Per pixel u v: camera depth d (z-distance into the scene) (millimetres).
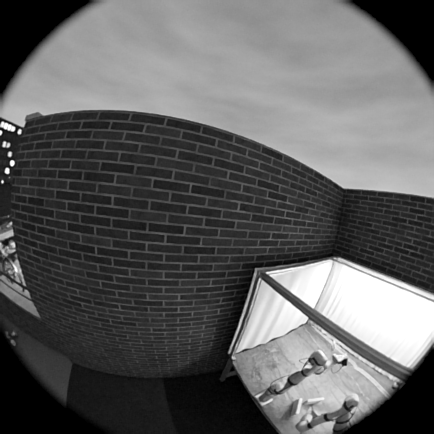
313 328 1367
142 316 816
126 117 616
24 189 364
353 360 618
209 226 903
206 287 963
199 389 909
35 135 335
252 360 971
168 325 900
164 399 650
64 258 569
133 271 765
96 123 549
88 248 641
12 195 292
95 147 580
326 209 1365
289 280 1123
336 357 505
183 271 884
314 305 1468
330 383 466
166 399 658
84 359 583
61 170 506
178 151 766
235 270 1027
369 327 715
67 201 554
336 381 456
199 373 1144
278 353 1041
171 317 899
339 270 1346
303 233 1253
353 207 1358
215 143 835
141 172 712
